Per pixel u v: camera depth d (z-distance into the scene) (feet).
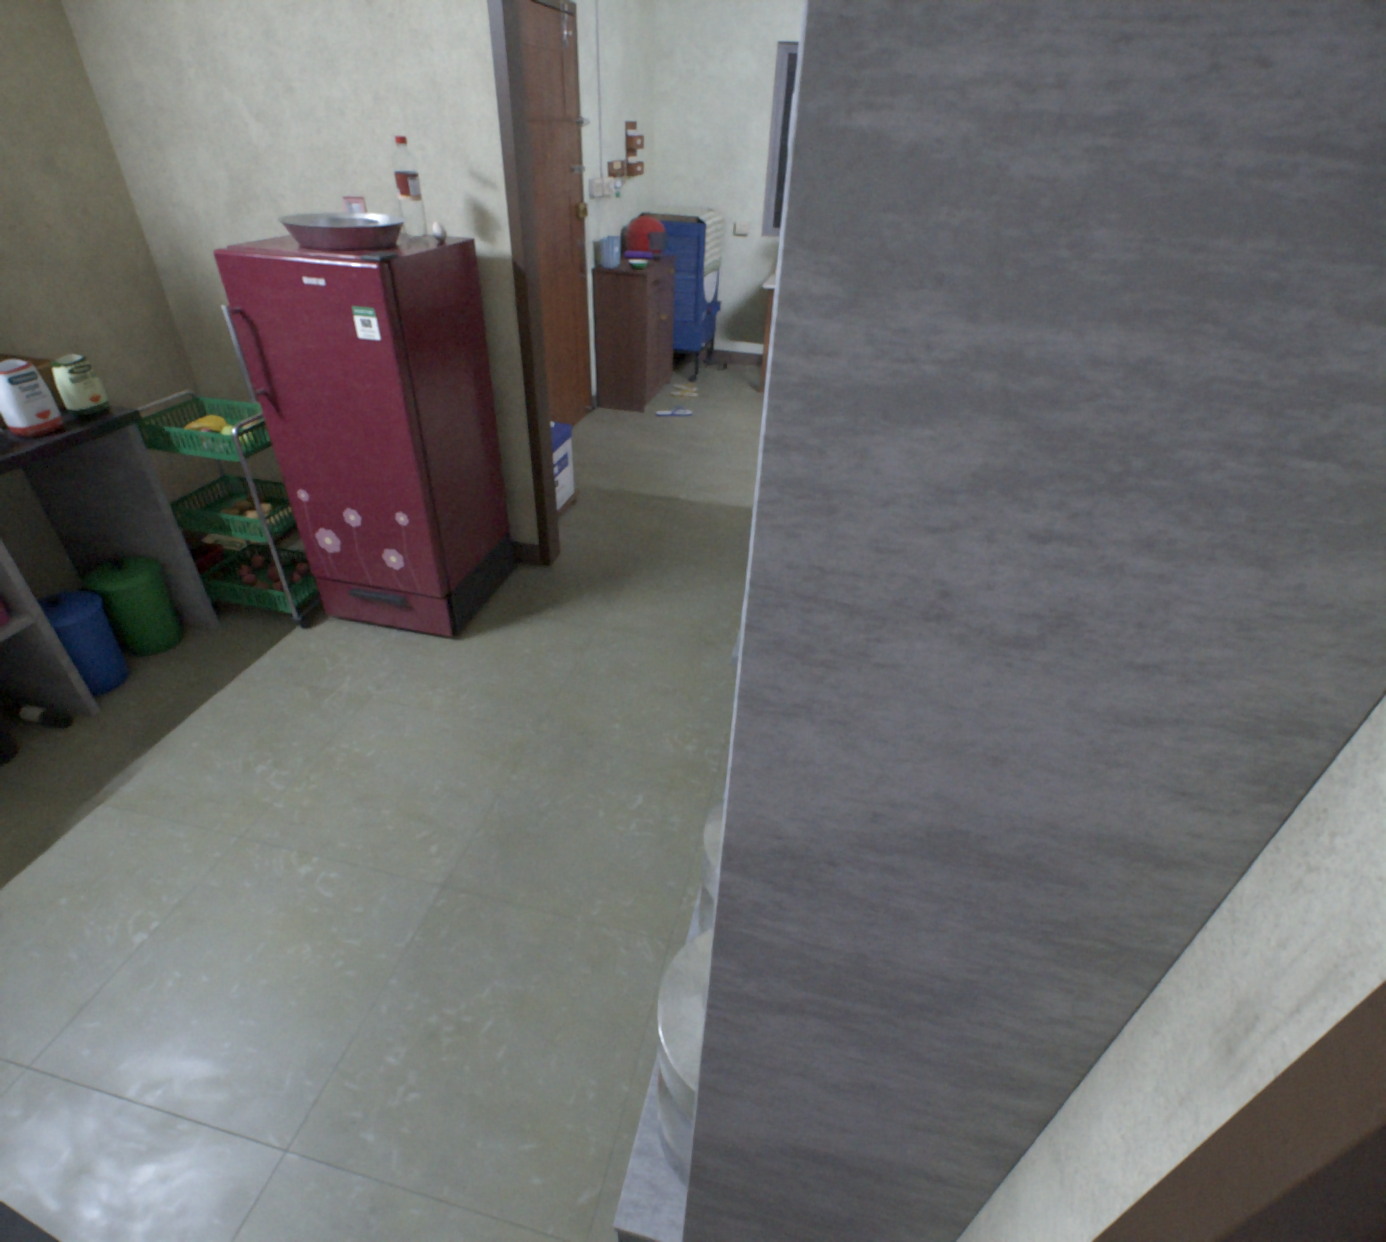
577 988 5.477
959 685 1.487
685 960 3.908
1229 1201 1.457
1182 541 1.222
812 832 1.839
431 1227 4.275
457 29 7.151
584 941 5.791
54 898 5.931
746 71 16.201
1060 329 1.089
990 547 1.306
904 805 1.712
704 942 3.998
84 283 8.541
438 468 7.965
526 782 7.145
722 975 2.314
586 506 12.247
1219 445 1.127
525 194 7.999
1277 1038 1.414
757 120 16.661
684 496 12.716
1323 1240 1.382
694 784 7.205
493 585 9.791
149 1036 5.086
